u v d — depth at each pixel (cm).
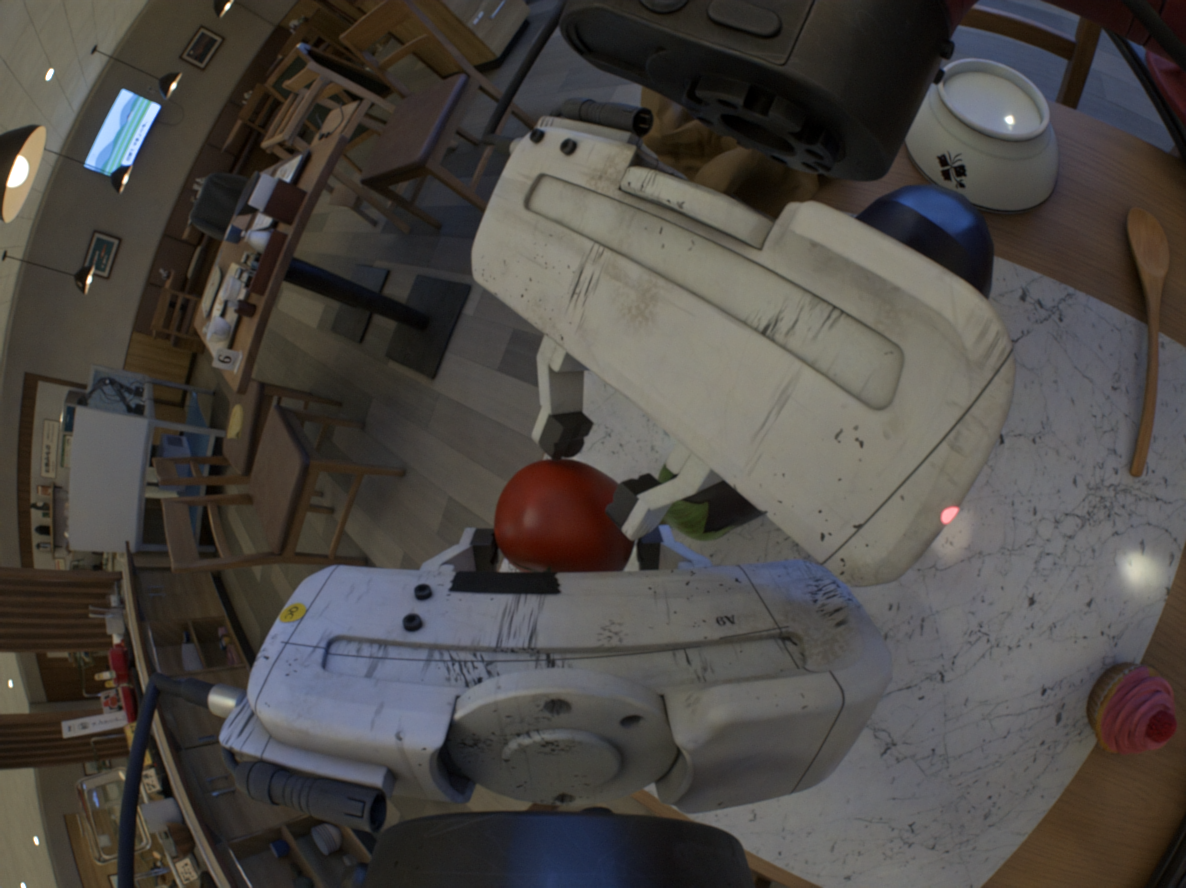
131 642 168.3
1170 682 11.0
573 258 14.1
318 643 11.0
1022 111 17.2
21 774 141.5
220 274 128.3
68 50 100.6
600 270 13.4
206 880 82.8
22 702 222.1
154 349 377.2
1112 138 15.5
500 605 13.3
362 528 171.2
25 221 175.9
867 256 7.3
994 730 18.8
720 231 10.5
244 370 93.1
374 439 173.7
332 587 13.6
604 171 12.6
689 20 7.1
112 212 274.1
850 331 8.9
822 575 13.9
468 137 164.7
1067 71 25.6
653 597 13.7
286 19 301.1
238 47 294.8
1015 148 18.0
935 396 7.4
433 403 156.7
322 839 144.7
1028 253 21.4
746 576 14.4
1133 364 16.3
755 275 10.3
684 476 13.2
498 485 135.8
